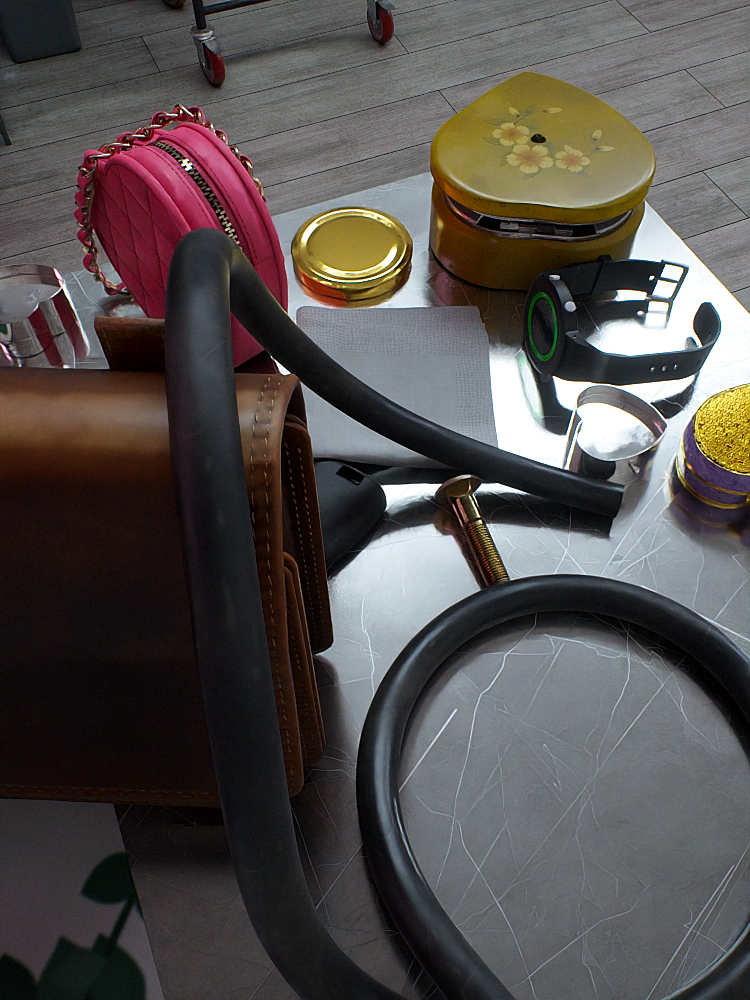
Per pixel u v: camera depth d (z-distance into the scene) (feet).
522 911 1.101
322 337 1.589
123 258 1.524
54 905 1.107
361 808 1.083
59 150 7.161
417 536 1.393
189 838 1.150
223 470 0.653
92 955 1.076
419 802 1.173
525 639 1.297
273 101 7.506
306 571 1.067
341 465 1.418
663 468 1.461
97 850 1.141
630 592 1.279
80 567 0.726
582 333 1.625
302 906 0.748
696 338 1.616
